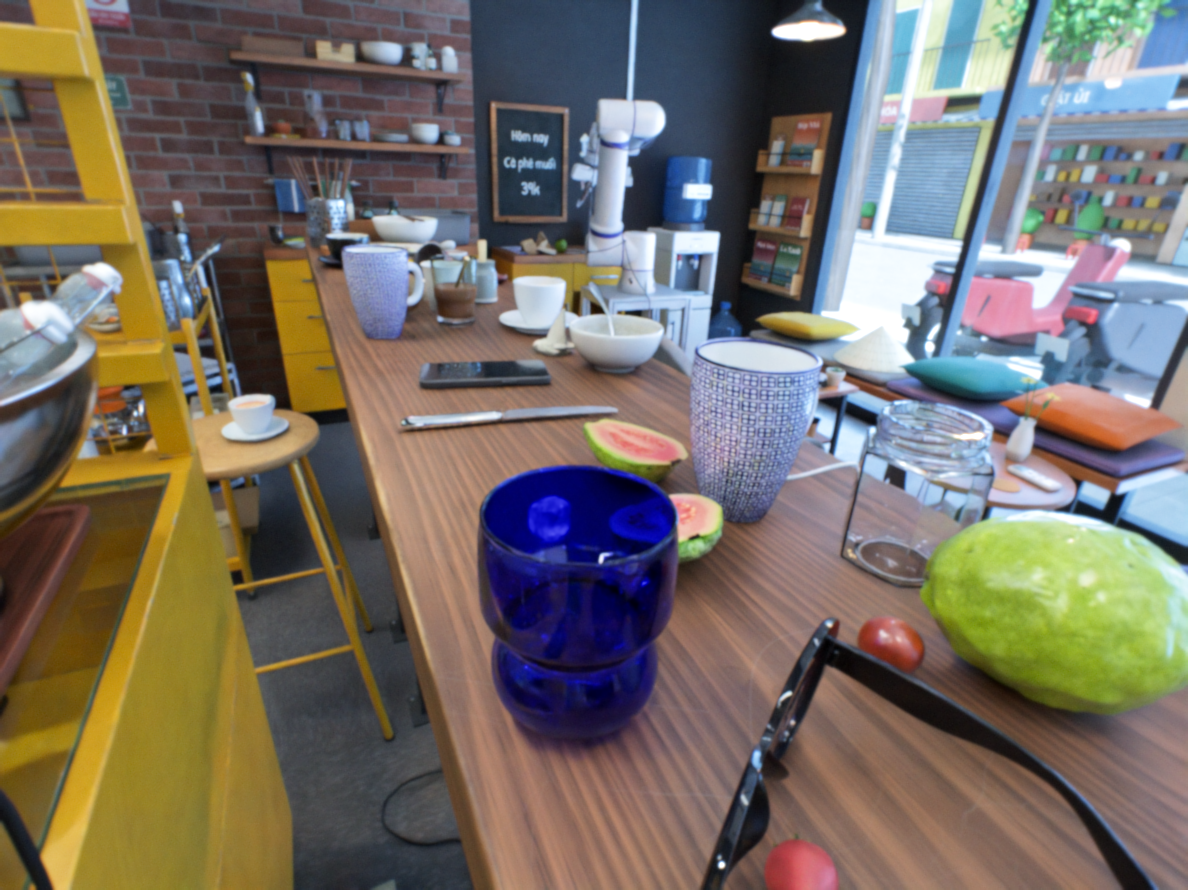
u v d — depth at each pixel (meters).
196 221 2.940
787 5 3.644
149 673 0.519
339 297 1.122
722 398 0.396
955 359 2.669
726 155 3.970
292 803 1.333
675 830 0.235
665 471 0.473
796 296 3.902
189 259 2.709
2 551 0.594
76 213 0.650
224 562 0.918
